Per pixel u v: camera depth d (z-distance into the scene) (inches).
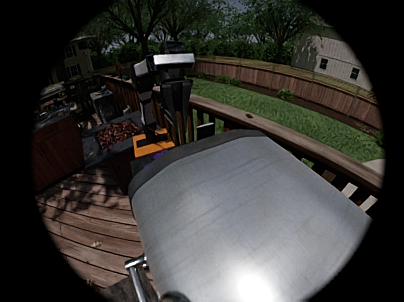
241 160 13.44
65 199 56.77
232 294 5.90
